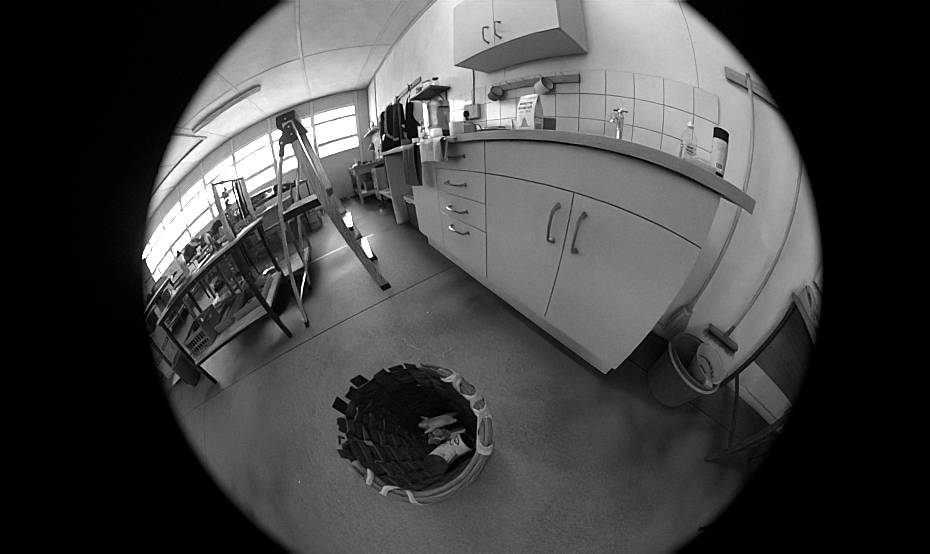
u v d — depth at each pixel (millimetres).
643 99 421
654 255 377
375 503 281
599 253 518
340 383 694
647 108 435
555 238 628
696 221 250
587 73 527
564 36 348
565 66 579
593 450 462
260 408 401
